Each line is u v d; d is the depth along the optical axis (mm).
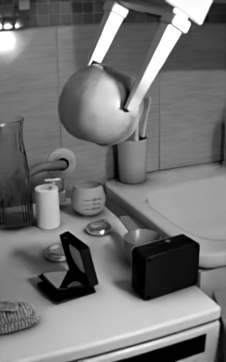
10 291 738
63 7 1056
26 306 657
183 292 724
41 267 809
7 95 1068
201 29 1200
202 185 1186
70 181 1185
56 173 1158
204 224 1206
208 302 695
